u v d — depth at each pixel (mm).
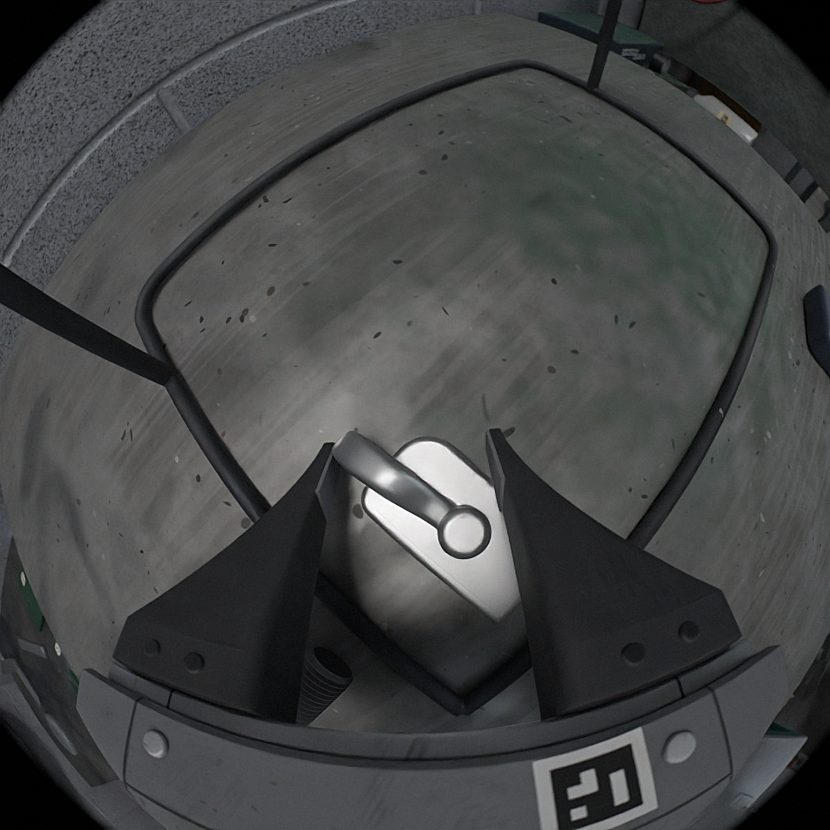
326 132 168
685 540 113
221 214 148
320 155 162
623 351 130
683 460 116
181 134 200
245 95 195
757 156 167
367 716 105
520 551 76
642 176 151
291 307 141
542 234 143
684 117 173
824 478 108
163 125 176
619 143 159
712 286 135
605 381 128
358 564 119
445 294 138
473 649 111
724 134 171
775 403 120
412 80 179
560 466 123
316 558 88
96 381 142
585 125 163
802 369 122
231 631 53
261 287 144
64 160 115
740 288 134
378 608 116
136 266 157
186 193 167
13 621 207
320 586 111
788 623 92
